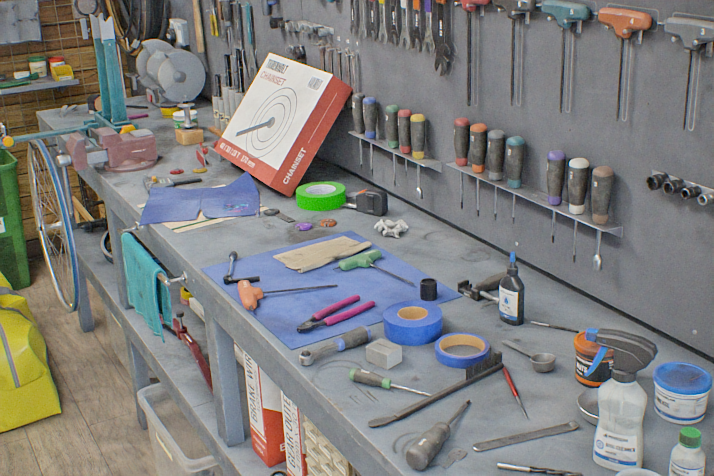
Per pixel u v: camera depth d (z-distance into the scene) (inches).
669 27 55.12
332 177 100.04
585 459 50.95
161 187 97.35
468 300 70.24
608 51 61.32
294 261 78.17
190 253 81.53
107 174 104.72
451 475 50.14
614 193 63.78
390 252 79.72
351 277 74.99
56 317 153.09
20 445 118.46
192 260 80.01
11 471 113.27
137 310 91.33
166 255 86.11
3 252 160.27
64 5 165.93
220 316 74.90
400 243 81.54
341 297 71.55
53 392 123.48
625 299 65.15
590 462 50.68
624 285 64.93
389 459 51.75
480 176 75.09
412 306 66.34
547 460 51.02
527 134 70.88
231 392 83.65
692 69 55.46
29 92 166.17
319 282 74.35
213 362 83.31
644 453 51.22
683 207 58.49
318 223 87.10
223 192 96.37
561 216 69.42
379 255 77.98
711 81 54.41
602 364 56.87
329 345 63.02
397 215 88.17
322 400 58.68
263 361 67.68
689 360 60.44
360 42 91.07
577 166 64.31
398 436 53.81
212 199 92.94
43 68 162.39
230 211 90.80
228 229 86.66
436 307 66.07
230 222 88.40
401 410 55.75
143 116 129.03
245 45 118.03
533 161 70.96
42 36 165.73
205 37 130.75
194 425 93.05
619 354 47.72
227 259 79.87
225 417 84.19
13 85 155.24
